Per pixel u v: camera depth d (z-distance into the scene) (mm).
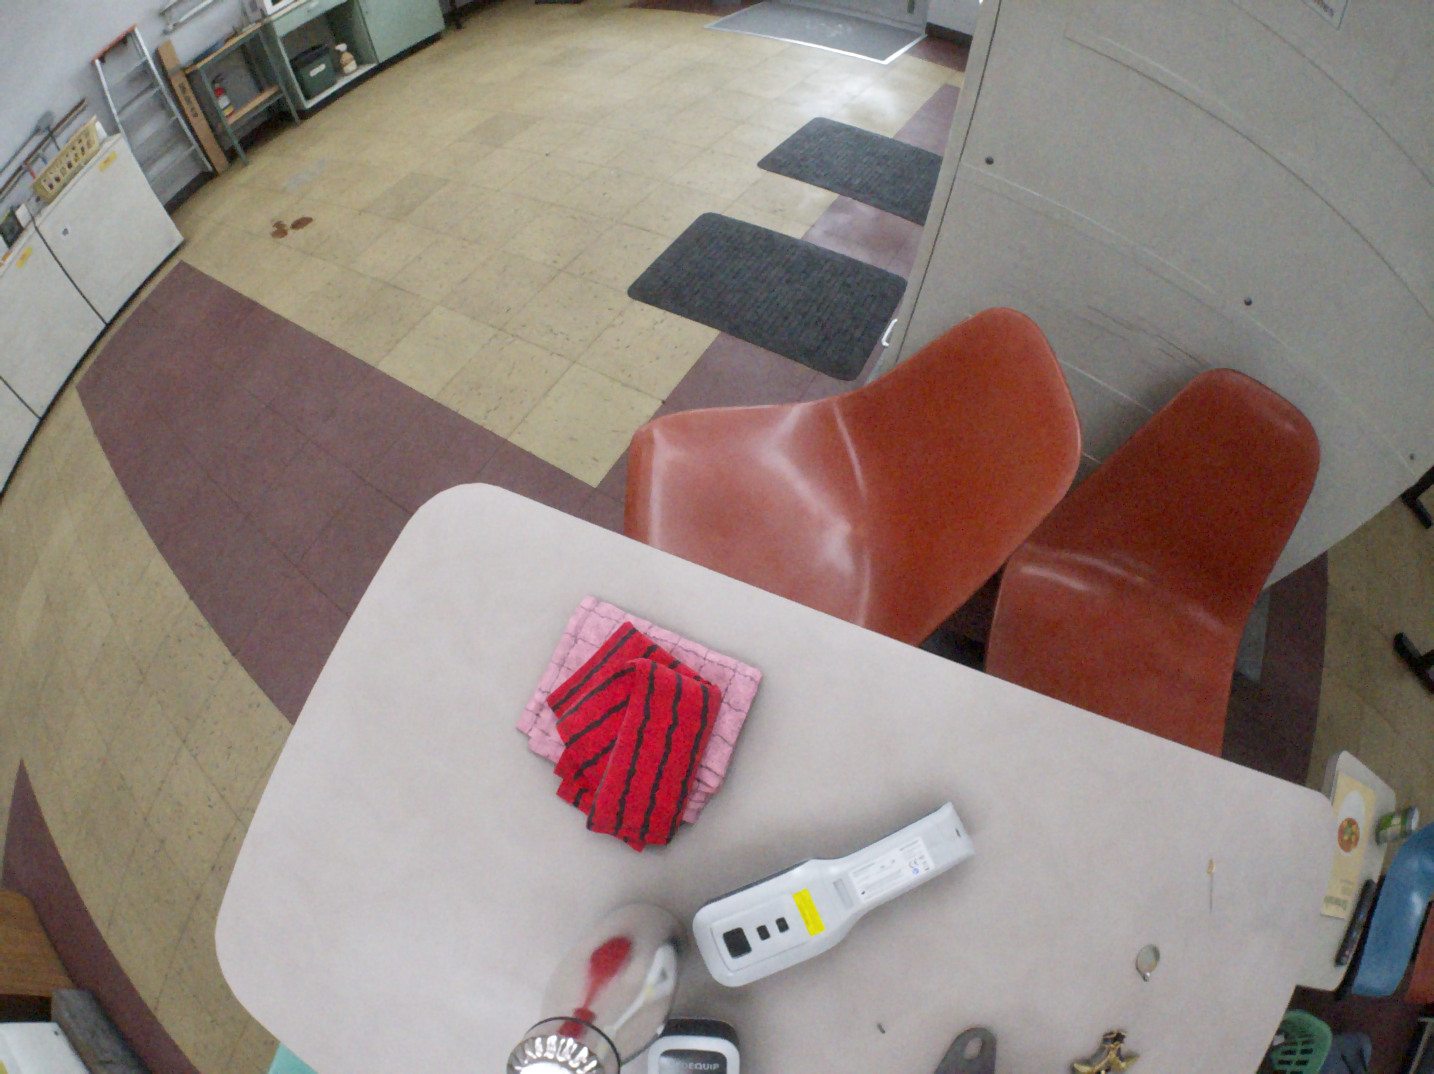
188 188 2489
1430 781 823
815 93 2346
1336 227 339
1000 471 593
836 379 1542
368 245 1935
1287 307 473
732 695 454
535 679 483
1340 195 304
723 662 469
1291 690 1103
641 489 883
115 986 745
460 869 413
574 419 1508
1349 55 145
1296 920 321
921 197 1922
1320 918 492
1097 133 490
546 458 1458
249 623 1281
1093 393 799
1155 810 407
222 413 1606
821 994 368
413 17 2820
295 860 408
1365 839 528
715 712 434
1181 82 365
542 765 451
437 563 531
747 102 2295
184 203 2507
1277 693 1106
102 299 1852
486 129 2301
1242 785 403
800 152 2060
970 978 364
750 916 350
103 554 1388
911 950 379
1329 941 458
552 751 445
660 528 854
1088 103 466
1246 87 308
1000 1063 325
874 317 1637
